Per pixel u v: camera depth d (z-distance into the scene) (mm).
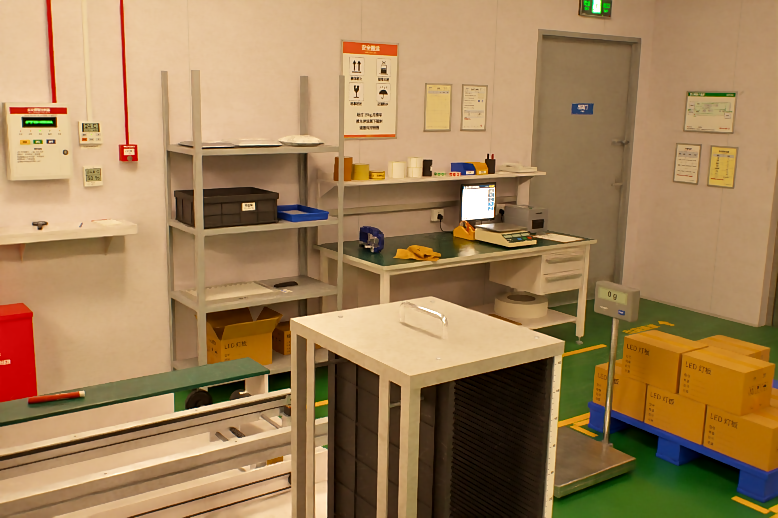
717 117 6455
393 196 5580
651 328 6247
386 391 1233
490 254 5102
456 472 1580
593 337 5981
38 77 4149
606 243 7062
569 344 5798
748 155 6281
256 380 2428
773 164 6127
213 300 4476
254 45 4799
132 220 4558
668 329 6234
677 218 6846
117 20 4325
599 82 6656
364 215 5467
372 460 1426
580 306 5758
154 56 4471
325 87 5124
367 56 5259
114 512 1671
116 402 2123
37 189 4239
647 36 6822
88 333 4525
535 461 1395
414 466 1214
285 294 4728
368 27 5231
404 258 4864
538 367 1371
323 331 1384
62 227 4187
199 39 4601
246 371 2358
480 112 5897
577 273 5631
